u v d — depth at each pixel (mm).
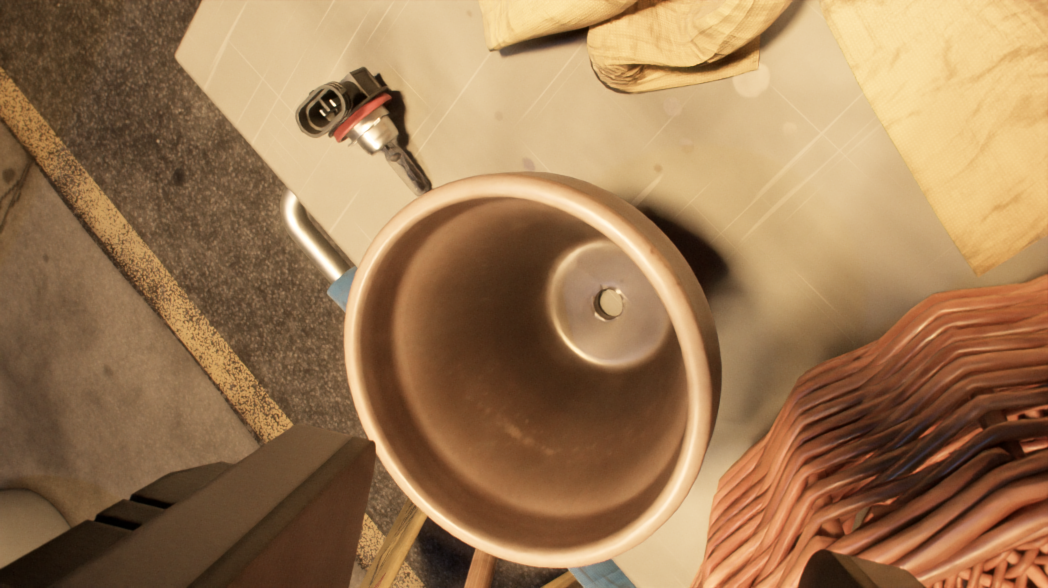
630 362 298
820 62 254
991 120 236
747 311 281
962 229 244
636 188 289
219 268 1618
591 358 305
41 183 1810
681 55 258
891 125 247
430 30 313
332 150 346
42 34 1707
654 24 261
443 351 265
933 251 251
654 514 204
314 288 1517
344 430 1559
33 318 1930
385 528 1565
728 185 275
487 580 719
